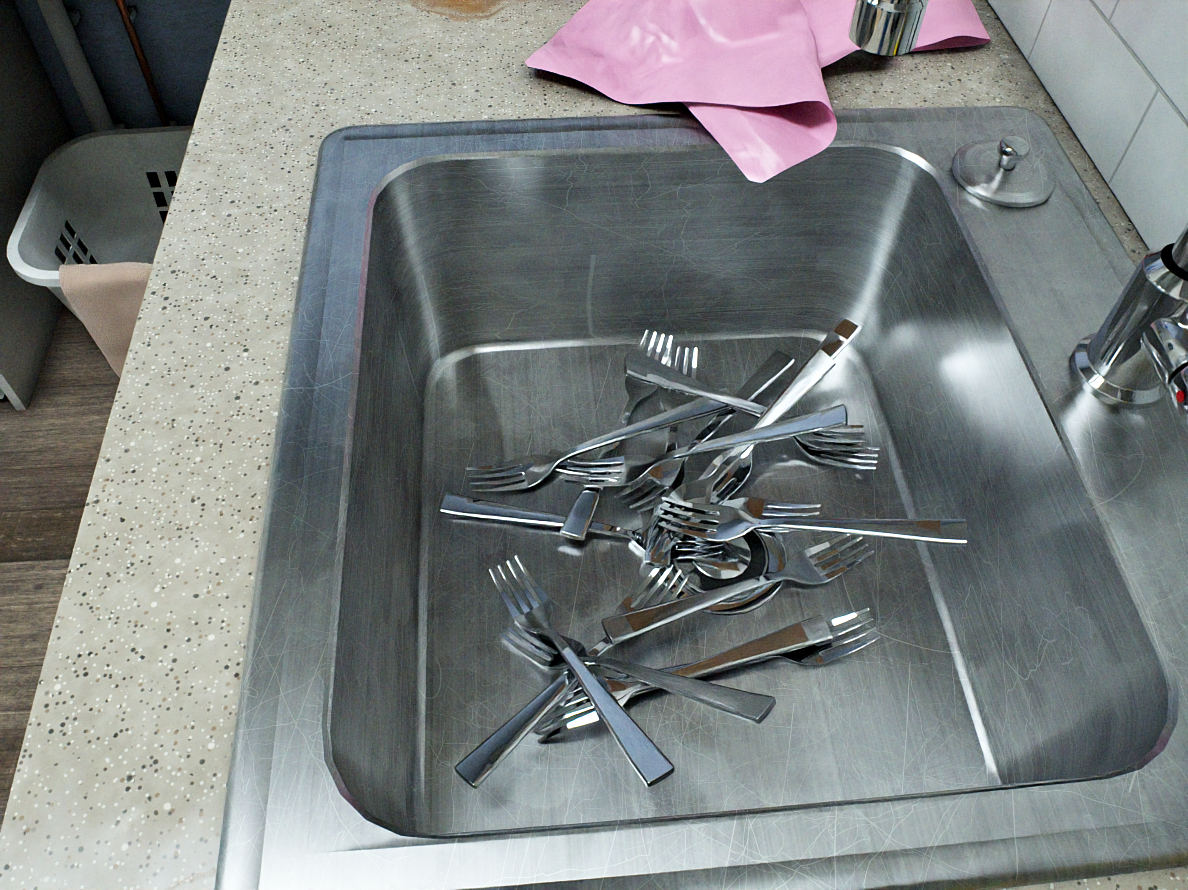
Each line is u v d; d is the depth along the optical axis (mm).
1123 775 392
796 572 638
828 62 692
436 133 646
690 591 633
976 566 591
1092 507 476
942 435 633
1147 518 470
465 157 636
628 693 575
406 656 573
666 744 572
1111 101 620
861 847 374
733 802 552
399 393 635
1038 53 704
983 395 580
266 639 421
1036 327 548
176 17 1718
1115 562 458
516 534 659
